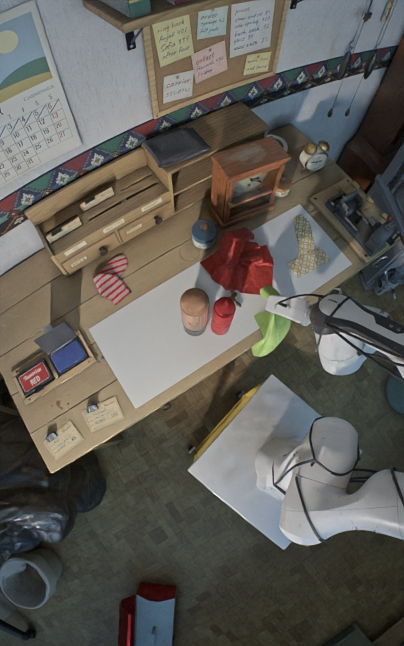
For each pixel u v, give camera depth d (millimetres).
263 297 1004
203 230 1006
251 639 1274
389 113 1340
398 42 1045
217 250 1045
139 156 954
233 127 940
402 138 1420
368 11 771
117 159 921
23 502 872
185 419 1625
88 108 729
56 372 939
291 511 548
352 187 1105
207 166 1027
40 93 612
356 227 1052
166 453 1577
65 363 940
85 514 1486
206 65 781
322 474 547
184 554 1427
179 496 1514
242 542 1440
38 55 532
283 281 1019
